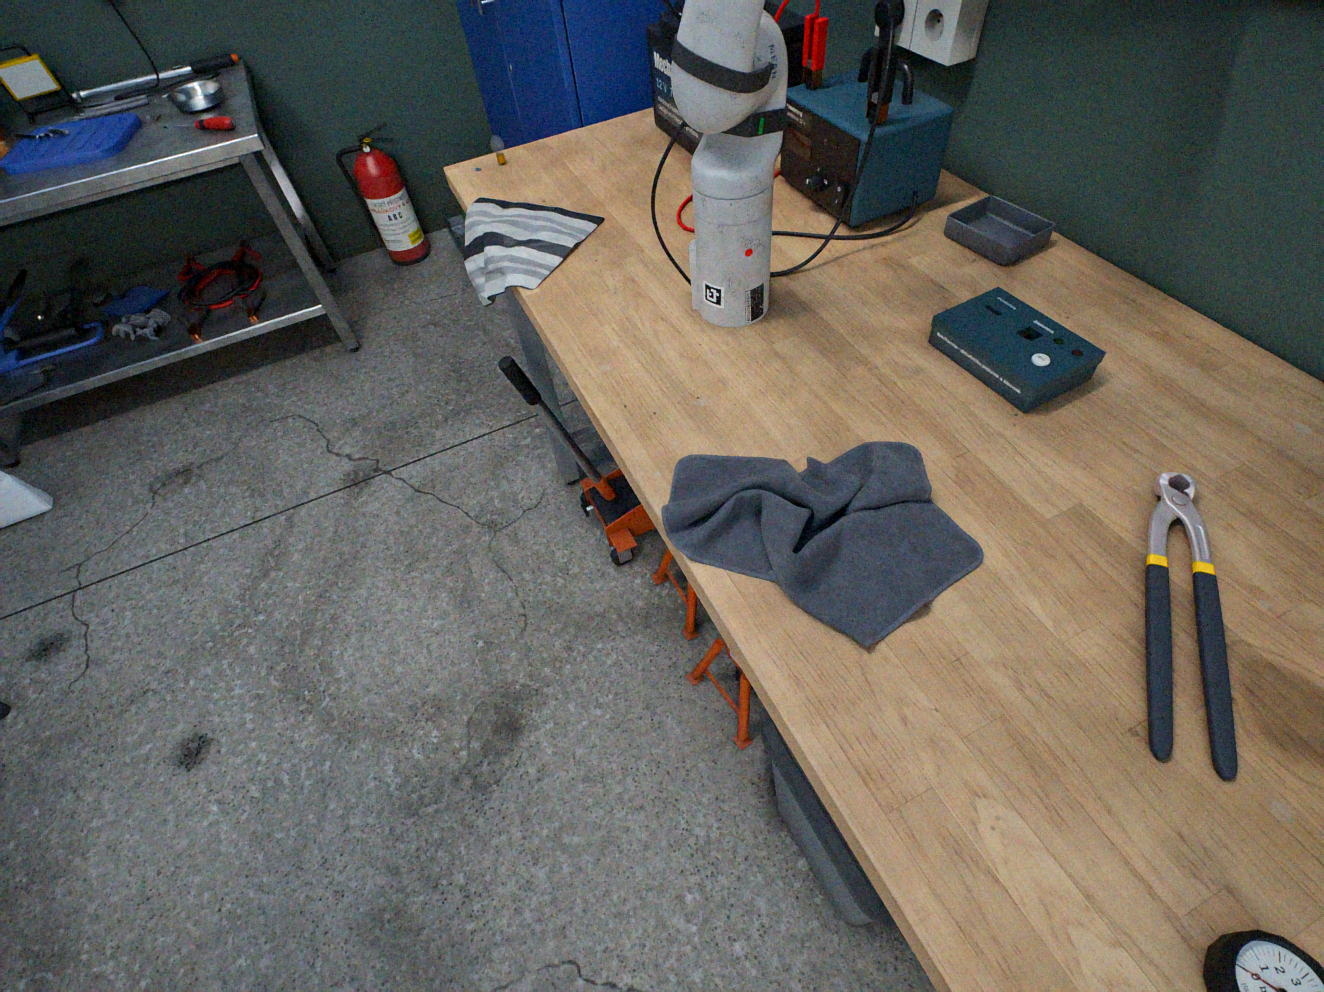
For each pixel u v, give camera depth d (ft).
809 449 2.376
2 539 6.367
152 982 3.988
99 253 7.878
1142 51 2.496
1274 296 2.421
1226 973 1.306
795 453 2.369
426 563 5.764
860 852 1.613
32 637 5.627
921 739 1.717
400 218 8.413
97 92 6.779
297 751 4.808
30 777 4.855
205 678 5.244
